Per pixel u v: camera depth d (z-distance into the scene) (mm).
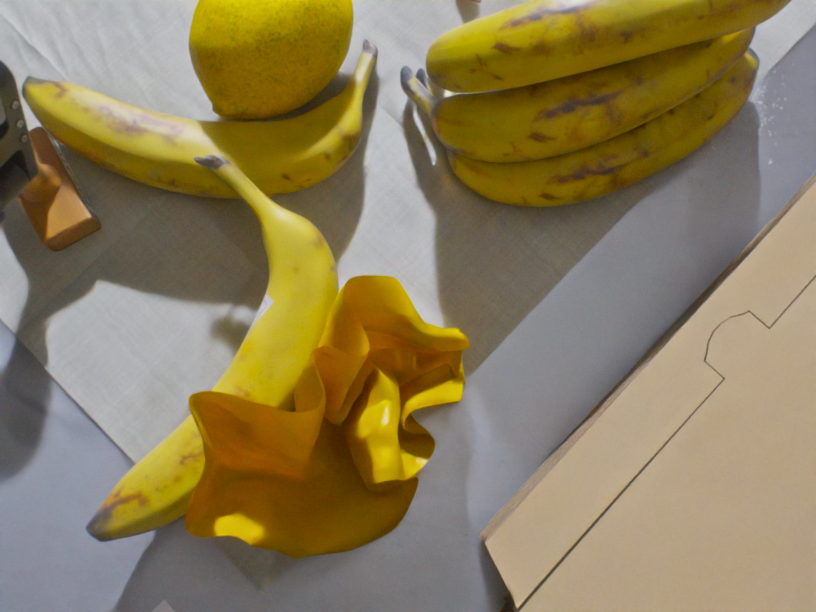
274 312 379
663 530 345
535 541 343
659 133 399
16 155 271
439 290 422
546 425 408
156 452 364
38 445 404
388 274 423
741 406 356
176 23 452
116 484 400
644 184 434
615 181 404
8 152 259
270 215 386
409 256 425
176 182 400
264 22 374
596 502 347
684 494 348
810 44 454
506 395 411
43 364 411
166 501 357
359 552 395
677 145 404
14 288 419
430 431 407
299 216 391
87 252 423
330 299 388
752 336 363
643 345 417
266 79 385
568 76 370
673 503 347
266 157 396
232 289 420
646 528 345
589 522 345
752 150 440
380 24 452
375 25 452
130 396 408
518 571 341
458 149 389
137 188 431
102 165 407
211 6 380
